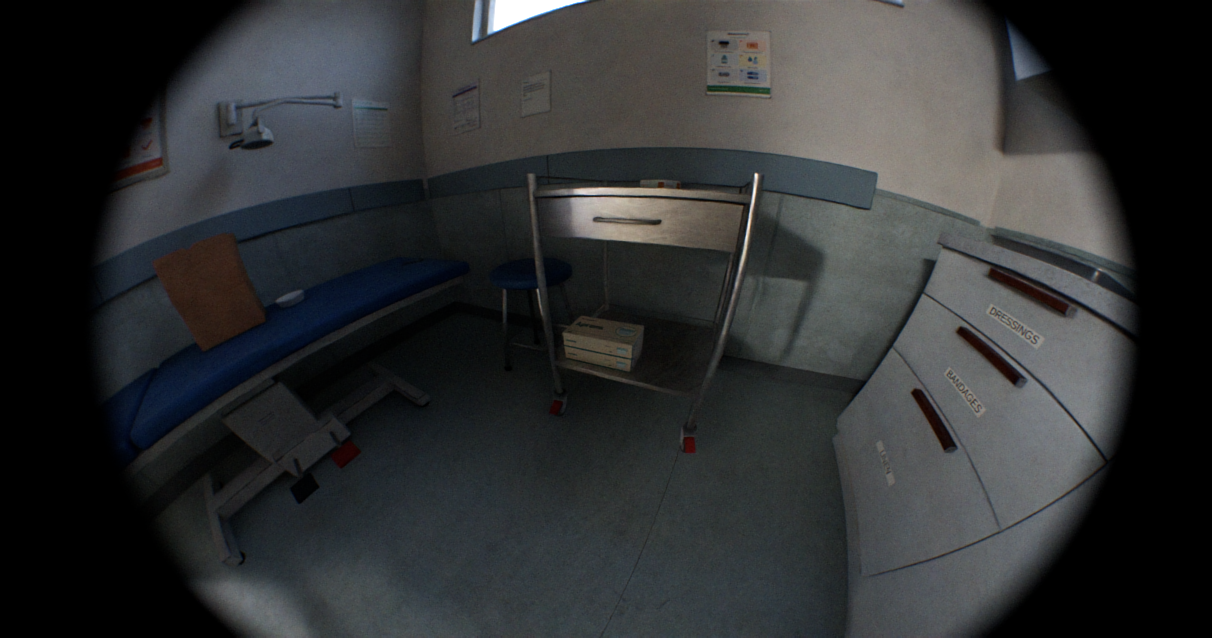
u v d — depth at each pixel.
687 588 0.404
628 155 0.855
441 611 0.296
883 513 0.339
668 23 0.515
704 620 0.318
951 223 0.508
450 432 0.853
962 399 0.270
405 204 1.202
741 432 0.878
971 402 0.246
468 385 1.103
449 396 1.029
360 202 0.948
